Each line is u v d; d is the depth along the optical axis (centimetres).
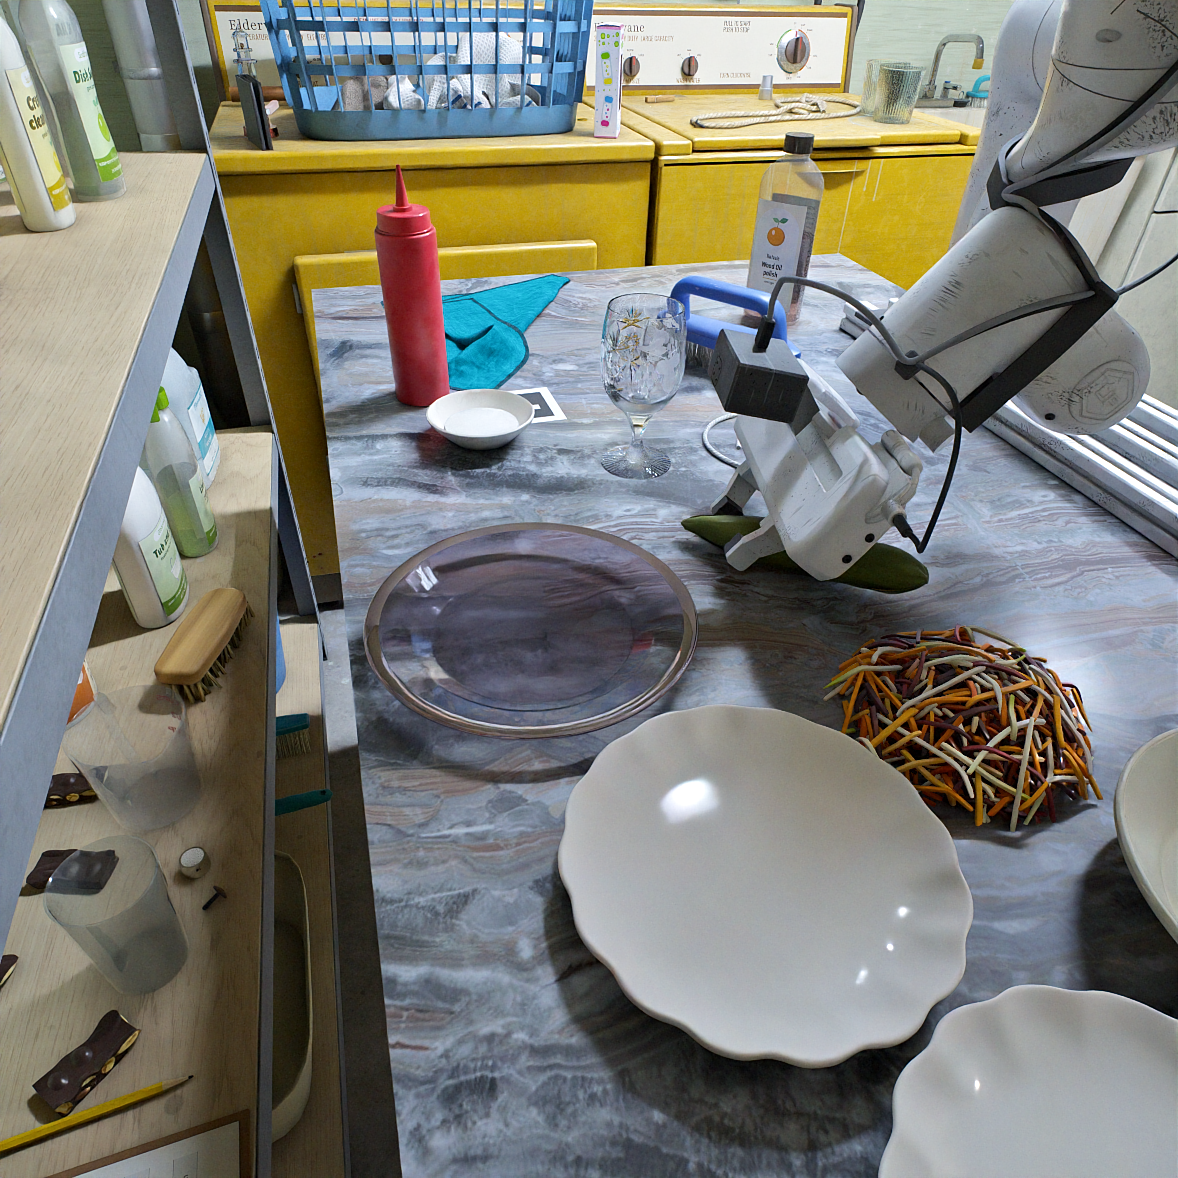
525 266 145.4
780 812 41.2
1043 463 72.4
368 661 51.0
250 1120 58.1
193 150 114.5
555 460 71.6
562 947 36.7
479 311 99.1
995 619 55.7
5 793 30.0
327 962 110.5
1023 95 73.5
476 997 34.8
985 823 42.5
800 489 52.4
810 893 37.7
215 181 115.2
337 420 76.6
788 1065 33.0
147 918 69.8
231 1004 64.4
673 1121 31.3
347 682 166.4
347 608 55.0
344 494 66.3
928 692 45.2
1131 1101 31.1
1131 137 41.8
